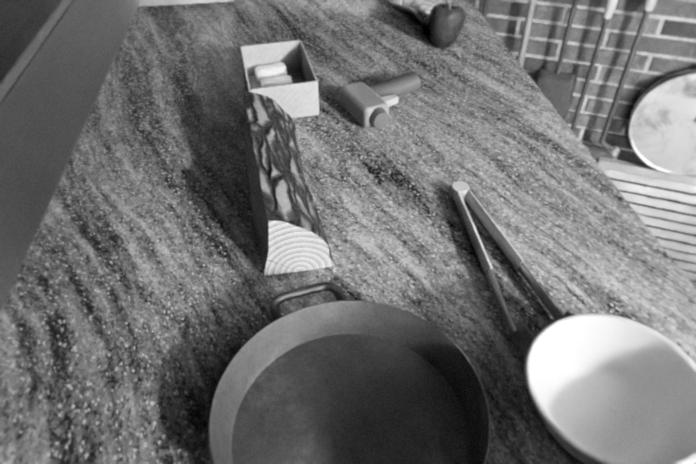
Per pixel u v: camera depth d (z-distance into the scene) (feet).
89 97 2.002
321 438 1.647
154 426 1.702
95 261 2.236
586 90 4.922
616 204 2.449
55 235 2.355
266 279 2.148
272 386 1.780
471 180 2.594
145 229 2.374
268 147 2.383
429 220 2.389
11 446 1.661
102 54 2.180
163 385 1.808
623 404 1.686
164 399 1.770
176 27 3.982
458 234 2.321
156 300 2.078
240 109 3.111
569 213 2.409
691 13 4.374
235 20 4.061
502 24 4.960
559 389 1.719
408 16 4.067
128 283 2.144
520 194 2.512
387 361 1.843
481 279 2.131
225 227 2.376
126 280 2.156
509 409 1.726
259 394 1.759
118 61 3.586
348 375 1.806
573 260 2.199
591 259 2.201
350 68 3.463
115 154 2.799
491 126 2.939
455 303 2.045
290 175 2.300
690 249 5.600
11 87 1.469
